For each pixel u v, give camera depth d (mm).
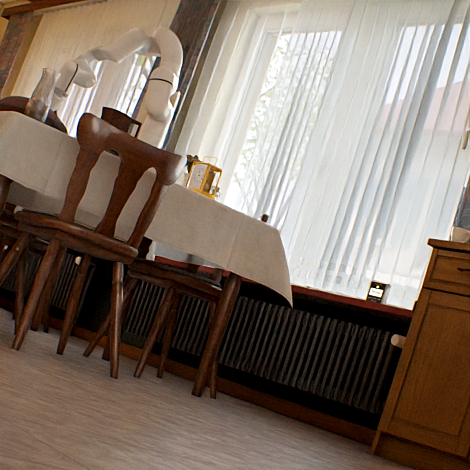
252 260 3908
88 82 3902
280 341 4622
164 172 3410
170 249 4560
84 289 6204
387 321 4438
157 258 5425
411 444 3569
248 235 3891
